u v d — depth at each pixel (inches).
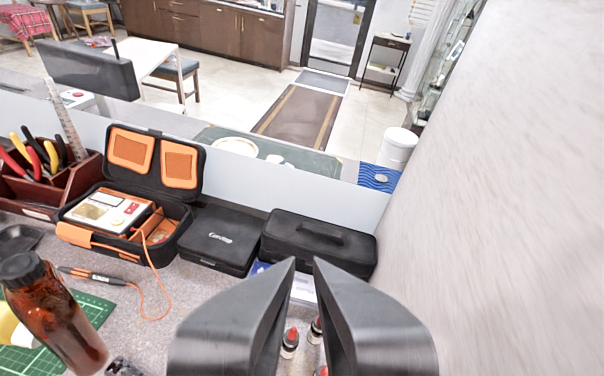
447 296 8.94
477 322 7.18
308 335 17.12
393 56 169.06
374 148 117.95
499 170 8.02
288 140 111.42
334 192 21.18
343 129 126.81
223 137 33.71
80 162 21.43
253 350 2.59
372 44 153.08
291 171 20.87
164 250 18.78
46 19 135.02
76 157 21.19
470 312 7.57
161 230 21.67
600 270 4.55
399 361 2.48
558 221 5.59
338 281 4.00
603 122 5.21
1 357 14.41
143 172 21.66
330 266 4.77
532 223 6.25
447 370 7.88
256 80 155.59
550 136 6.43
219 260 19.07
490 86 9.90
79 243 18.58
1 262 9.82
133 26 173.58
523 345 5.62
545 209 6.00
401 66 156.58
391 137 96.10
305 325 18.24
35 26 131.00
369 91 171.52
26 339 13.84
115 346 15.68
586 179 5.24
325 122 128.97
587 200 5.10
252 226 21.55
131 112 34.86
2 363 14.24
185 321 2.70
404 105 162.70
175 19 165.14
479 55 11.55
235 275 19.75
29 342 13.88
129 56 57.40
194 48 175.78
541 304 5.46
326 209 22.47
